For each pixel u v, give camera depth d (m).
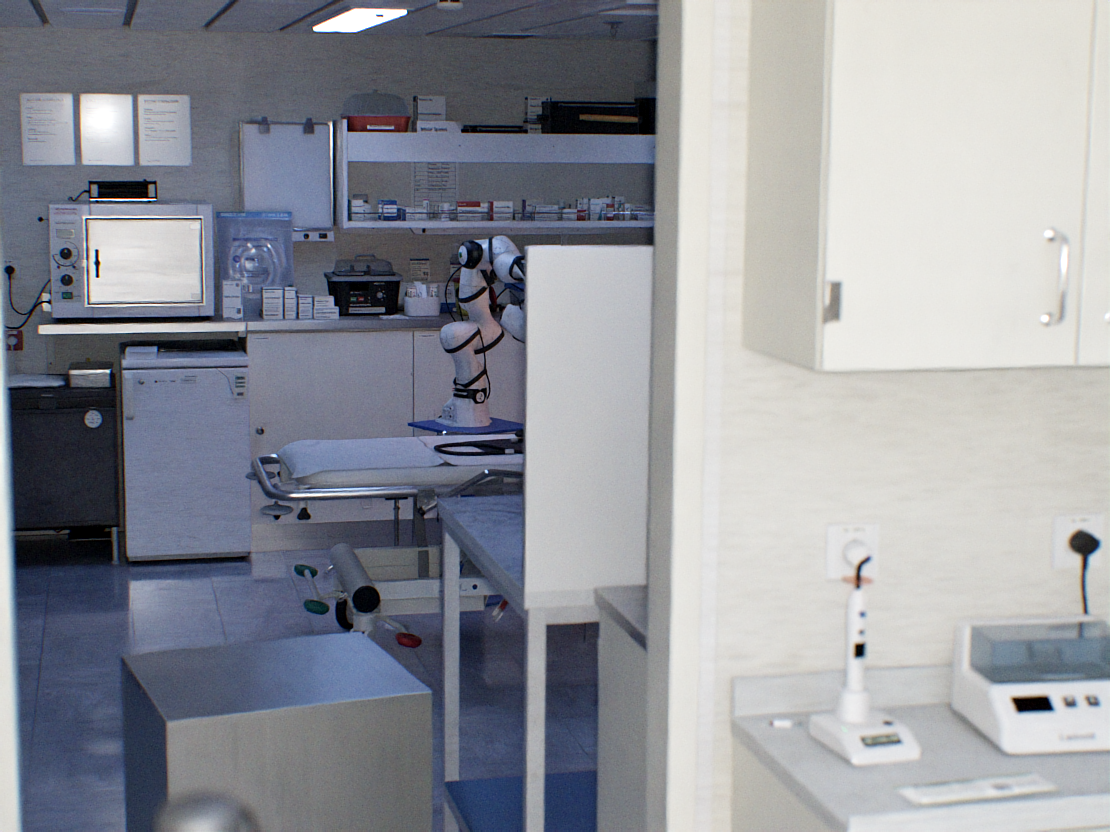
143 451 7.251
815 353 2.388
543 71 8.097
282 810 3.447
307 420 7.548
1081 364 2.456
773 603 2.740
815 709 2.760
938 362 2.406
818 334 2.381
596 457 3.397
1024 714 2.581
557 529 3.399
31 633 6.365
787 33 2.455
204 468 7.318
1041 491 2.818
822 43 2.337
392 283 7.684
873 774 2.496
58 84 7.626
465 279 6.769
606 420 3.391
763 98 2.550
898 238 2.366
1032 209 2.405
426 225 7.695
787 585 2.741
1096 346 2.457
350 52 7.888
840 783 2.461
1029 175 2.396
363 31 7.590
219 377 7.278
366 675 3.626
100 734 5.322
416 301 7.666
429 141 7.644
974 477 2.787
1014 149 2.386
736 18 2.592
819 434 2.717
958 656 2.718
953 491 2.783
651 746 2.811
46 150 7.652
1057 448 2.813
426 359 7.627
